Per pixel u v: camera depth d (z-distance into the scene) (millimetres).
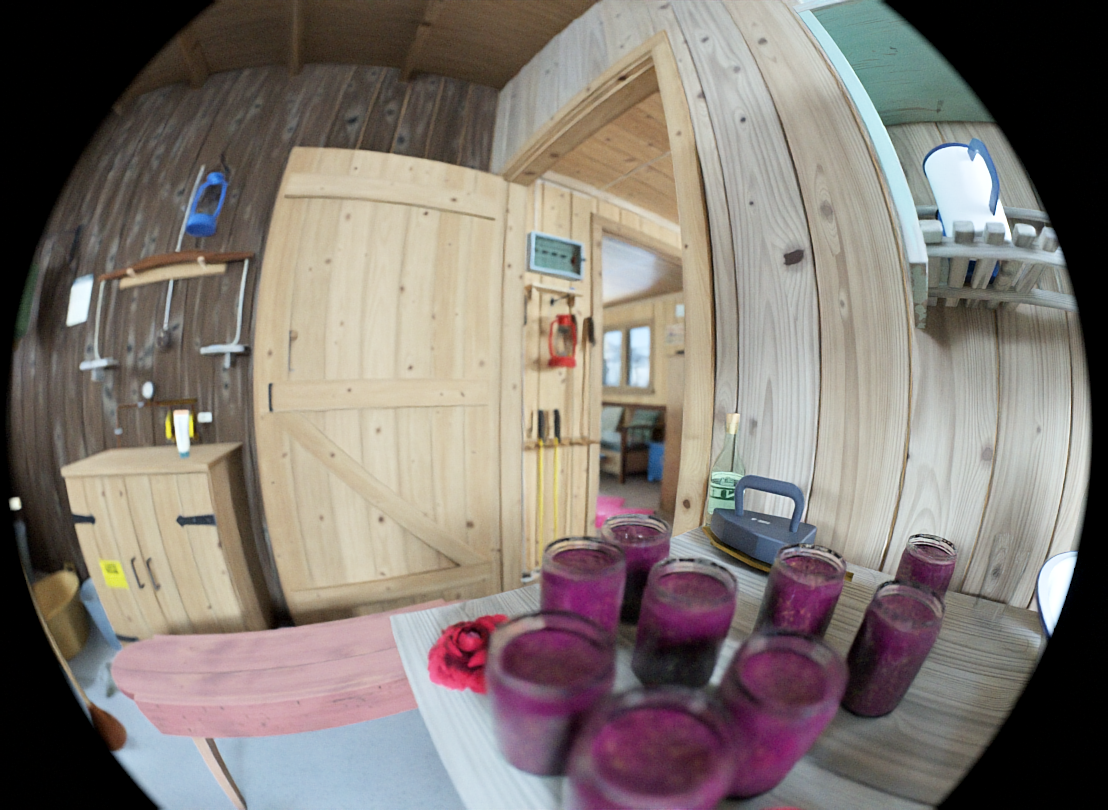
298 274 923
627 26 572
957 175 82
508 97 1270
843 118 265
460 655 229
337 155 894
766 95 363
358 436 1118
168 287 755
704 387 593
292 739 581
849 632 224
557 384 1772
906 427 305
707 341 579
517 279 1416
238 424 1025
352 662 603
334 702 491
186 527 656
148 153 449
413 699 594
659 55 513
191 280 818
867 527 353
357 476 1109
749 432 533
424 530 1264
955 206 100
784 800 88
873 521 345
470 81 1259
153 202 585
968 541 203
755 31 301
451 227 1202
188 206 717
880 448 341
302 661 557
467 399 1310
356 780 524
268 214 957
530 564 1804
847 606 265
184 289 806
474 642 239
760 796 98
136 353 704
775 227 441
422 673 227
